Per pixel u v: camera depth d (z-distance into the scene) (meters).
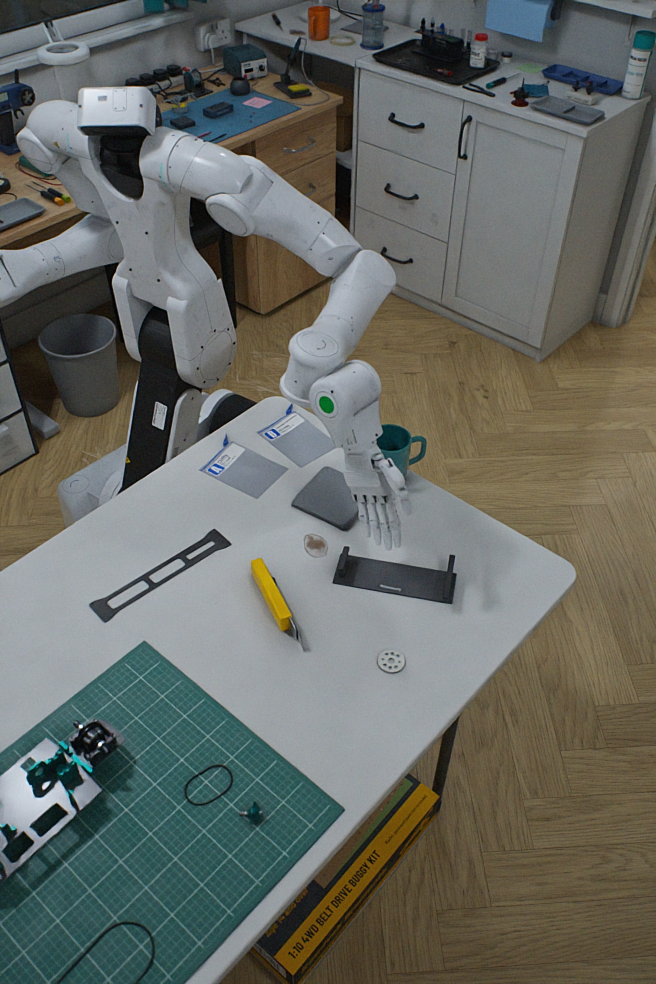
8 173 2.580
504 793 1.982
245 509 1.585
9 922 1.065
